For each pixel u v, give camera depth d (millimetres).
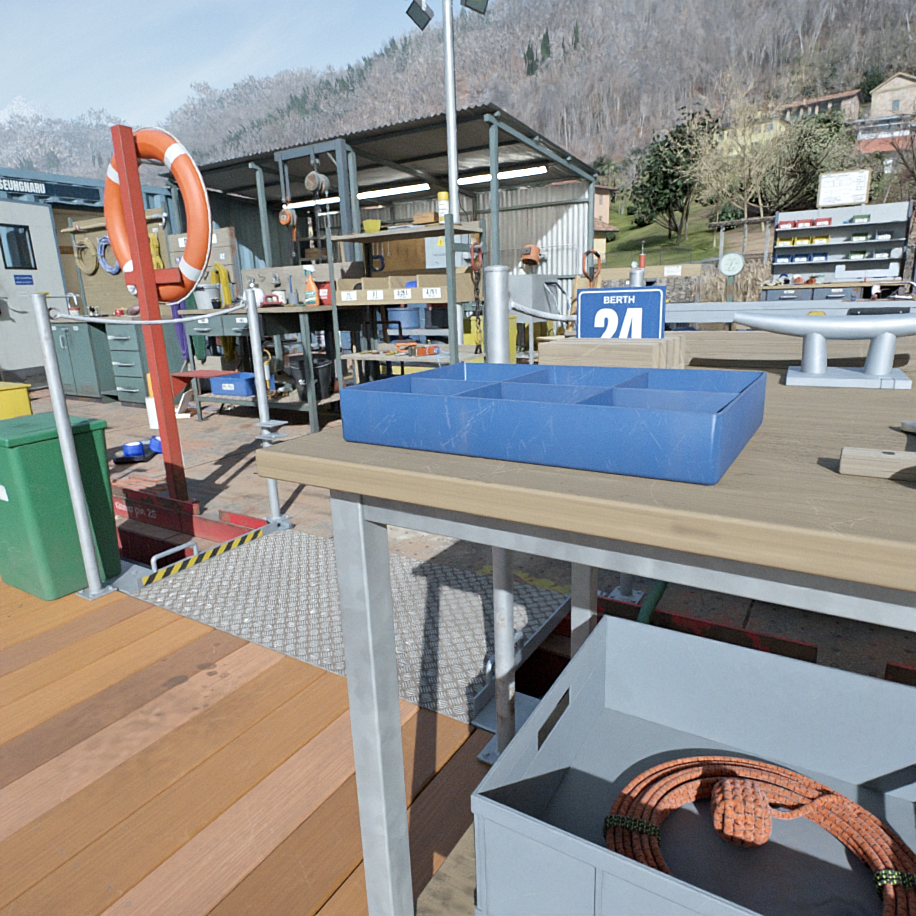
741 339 894
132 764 1308
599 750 927
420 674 1568
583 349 796
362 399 509
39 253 7163
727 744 929
